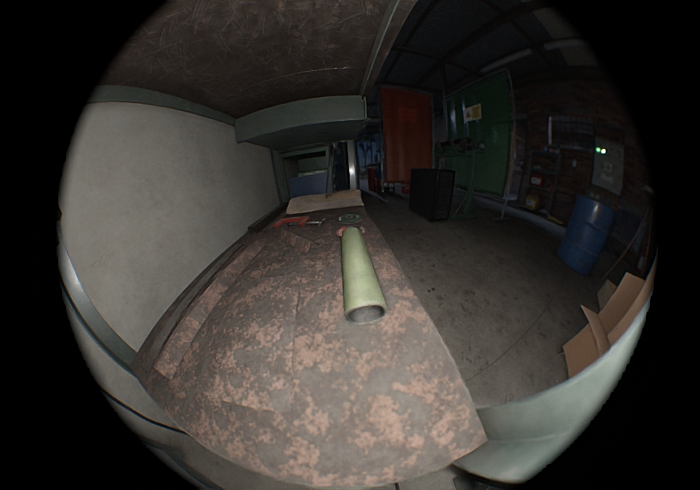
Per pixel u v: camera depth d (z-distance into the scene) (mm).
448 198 1062
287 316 185
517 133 2413
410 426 52
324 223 576
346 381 106
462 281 499
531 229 829
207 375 65
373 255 343
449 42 721
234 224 530
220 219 437
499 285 420
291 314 189
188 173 256
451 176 943
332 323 182
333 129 565
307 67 240
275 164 867
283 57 172
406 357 127
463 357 235
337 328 175
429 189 1074
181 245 241
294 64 213
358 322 177
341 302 219
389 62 1554
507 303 331
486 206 1625
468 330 304
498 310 323
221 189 438
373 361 128
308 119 423
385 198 2143
